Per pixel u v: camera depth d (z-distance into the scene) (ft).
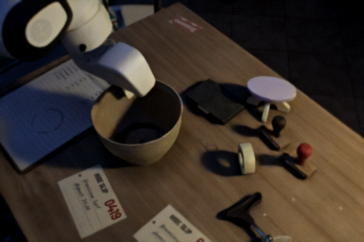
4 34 1.816
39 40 1.901
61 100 2.997
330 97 7.112
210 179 2.558
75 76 3.155
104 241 2.308
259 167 2.605
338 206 2.411
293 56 7.808
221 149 2.701
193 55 3.295
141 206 2.448
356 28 8.336
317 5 8.867
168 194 2.497
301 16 8.616
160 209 2.433
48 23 1.907
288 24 8.444
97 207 2.447
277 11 8.740
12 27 1.808
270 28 8.367
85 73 3.173
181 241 2.300
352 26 8.380
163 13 3.667
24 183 2.564
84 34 2.163
